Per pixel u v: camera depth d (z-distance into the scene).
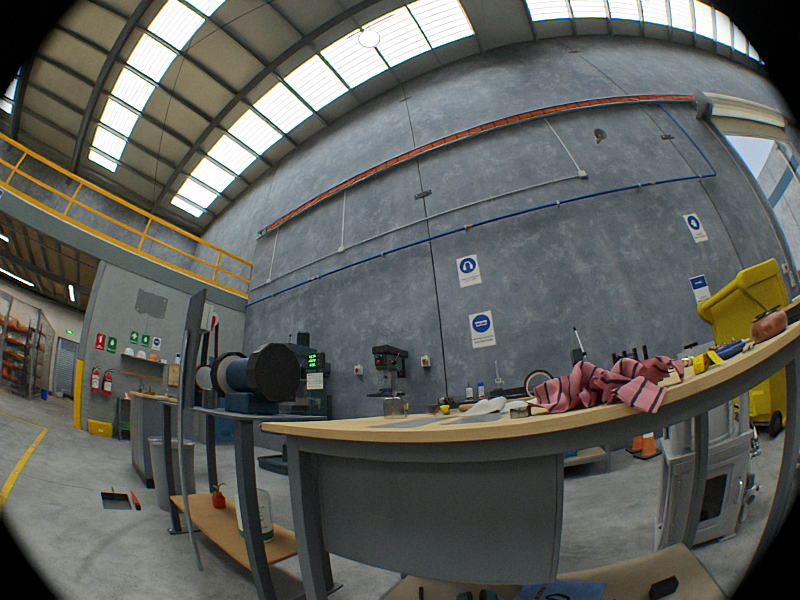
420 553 0.376
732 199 1.579
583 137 3.203
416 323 3.831
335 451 0.471
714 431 0.448
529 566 0.281
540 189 3.415
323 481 0.520
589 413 0.266
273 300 5.673
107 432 2.407
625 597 0.229
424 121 5.051
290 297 5.385
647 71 2.518
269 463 2.957
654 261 2.370
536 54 4.127
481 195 3.878
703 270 1.921
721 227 1.749
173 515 0.940
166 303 4.302
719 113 1.357
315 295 5.012
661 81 2.326
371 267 4.523
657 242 2.376
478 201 3.850
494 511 0.350
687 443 0.555
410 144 5.009
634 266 2.517
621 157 2.810
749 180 1.247
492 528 0.340
